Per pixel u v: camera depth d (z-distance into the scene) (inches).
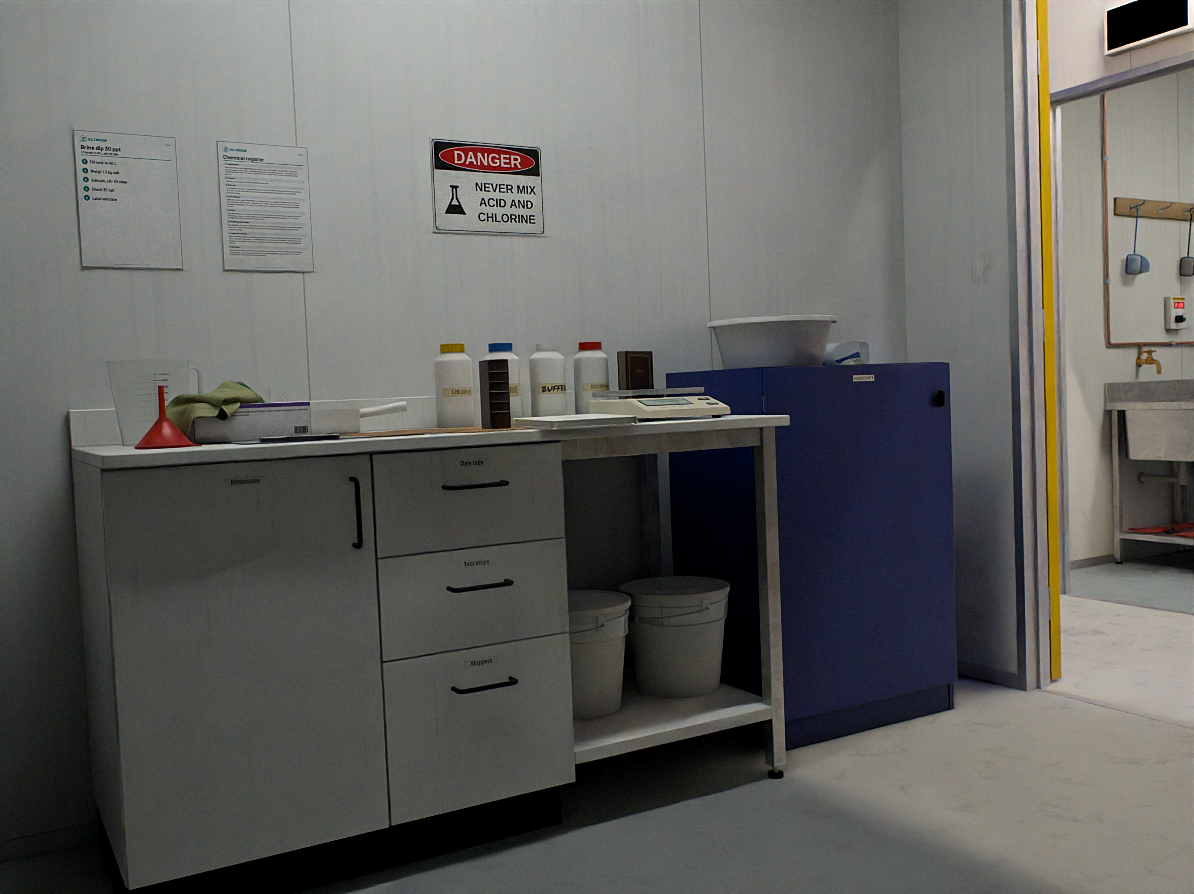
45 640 93.98
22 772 93.31
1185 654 144.62
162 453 75.32
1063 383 187.03
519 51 115.19
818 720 114.87
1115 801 96.02
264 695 80.29
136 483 75.62
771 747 104.66
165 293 98.22
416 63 109.55
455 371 104.83
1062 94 179.89
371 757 84.47
